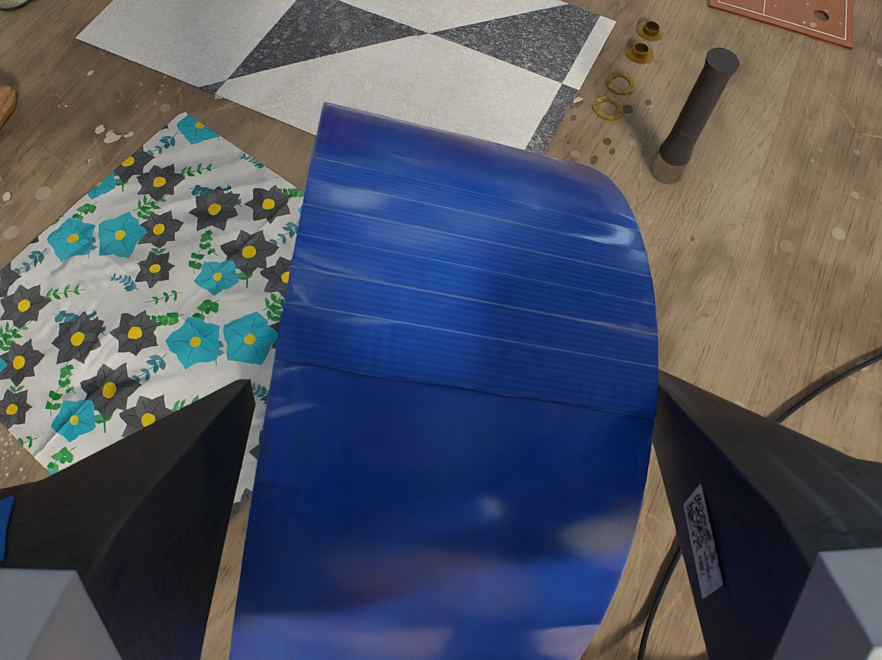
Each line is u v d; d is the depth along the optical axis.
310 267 0.102
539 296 0.112
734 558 0.083
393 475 0.101
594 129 0.562
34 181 0.529
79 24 0.604
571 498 0.108
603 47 0.602
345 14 0.610
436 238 0.111
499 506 0.105
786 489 0.076
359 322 0.102
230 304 0.486
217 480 0.105
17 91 0.569
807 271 0.510
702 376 0.473
